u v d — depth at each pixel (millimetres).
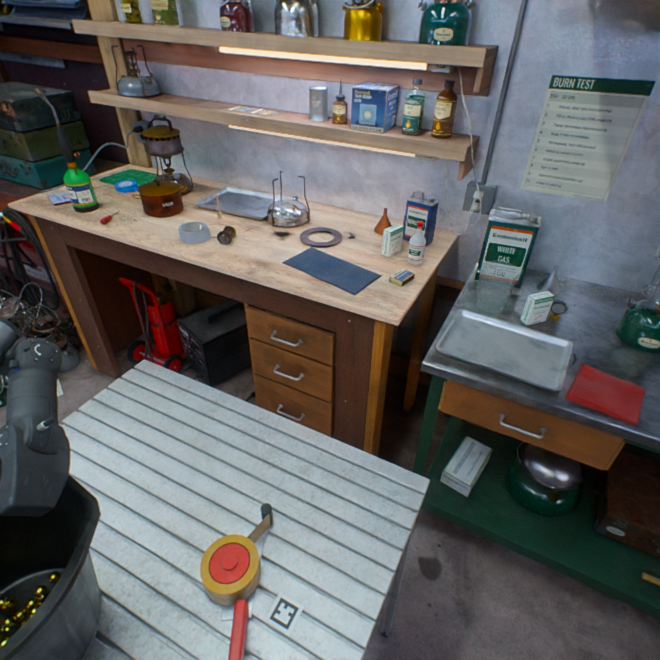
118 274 2559
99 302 2501
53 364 740
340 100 1686
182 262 1728
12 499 596
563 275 1741
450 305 2217
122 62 2140
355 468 1069
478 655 1514
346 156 1893
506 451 1933
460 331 1441
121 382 1291
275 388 1854
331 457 1093
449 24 1349
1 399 2343
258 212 1963
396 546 924
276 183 2130
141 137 2319
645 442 1128
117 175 2308
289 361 1718
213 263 1598
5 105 2066
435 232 1835
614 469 1711
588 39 1349
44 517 798
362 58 1486
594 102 1418
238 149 2128
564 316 1524
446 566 1740
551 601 1651
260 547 911
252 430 1156
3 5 2293
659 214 1497
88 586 716
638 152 1435
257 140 2054
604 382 1253
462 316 1506
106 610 823
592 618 1611
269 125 1774
